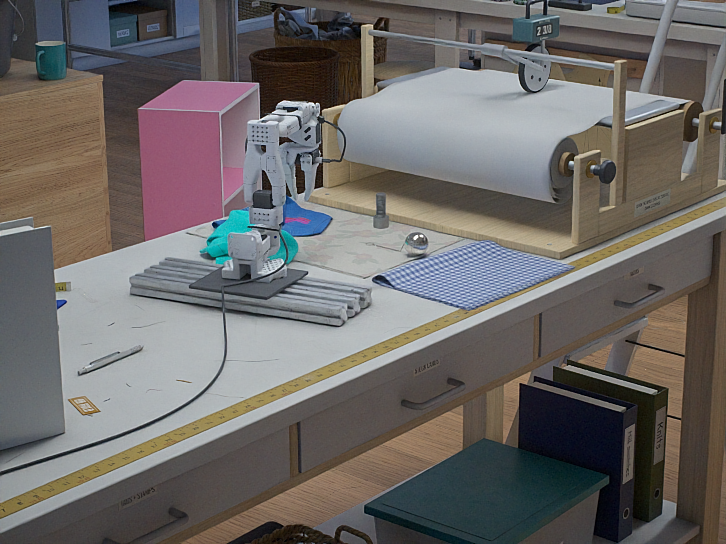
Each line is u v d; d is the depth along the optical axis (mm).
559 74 5663
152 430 2308
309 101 6391
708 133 3340
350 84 6754
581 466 3538
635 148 3137
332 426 2578
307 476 2562
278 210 2838
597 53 5598
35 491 2128
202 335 2663
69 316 2754
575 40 5516
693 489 3588
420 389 2734
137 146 7600
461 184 3451
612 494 3502
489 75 3518
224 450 2301
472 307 2769
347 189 3422
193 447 2254
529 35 3279
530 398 3585
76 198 4649
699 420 3535
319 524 4017
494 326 2743
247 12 10316
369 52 3440
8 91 4437
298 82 6356
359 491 4187
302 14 10707
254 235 2761
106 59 9377
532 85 3340
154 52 9640
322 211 3321
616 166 3101
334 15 7185
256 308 2750
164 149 4700
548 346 3006
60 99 4537
